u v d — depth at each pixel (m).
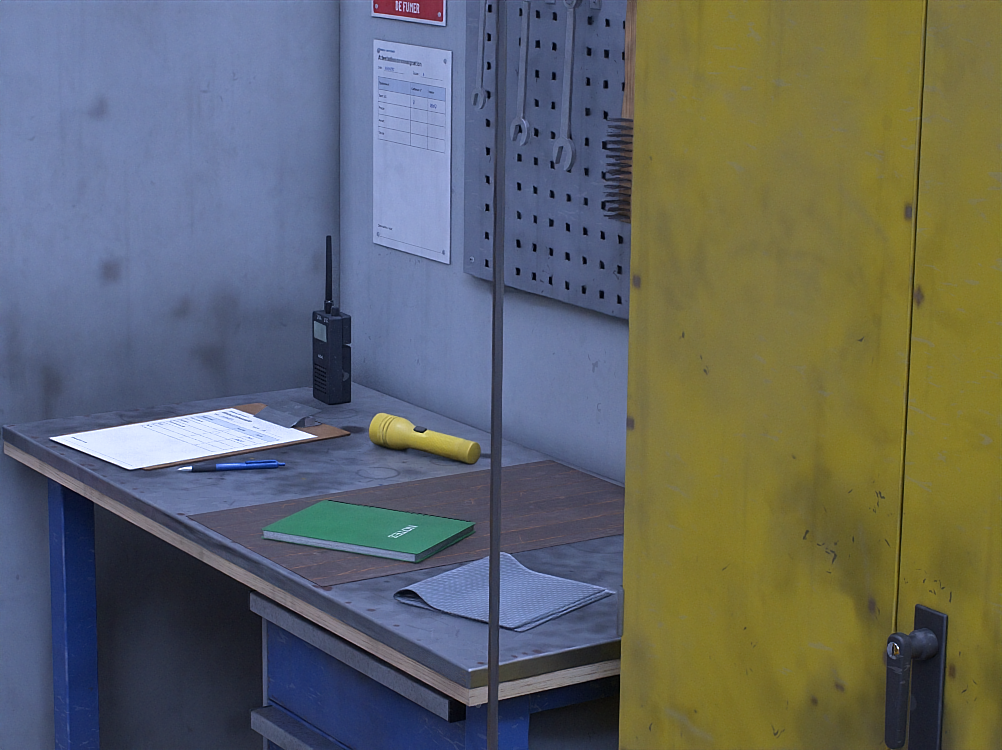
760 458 2.289
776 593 2.291
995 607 2.052
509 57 3.280
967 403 2.053
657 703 2.468
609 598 2.726
